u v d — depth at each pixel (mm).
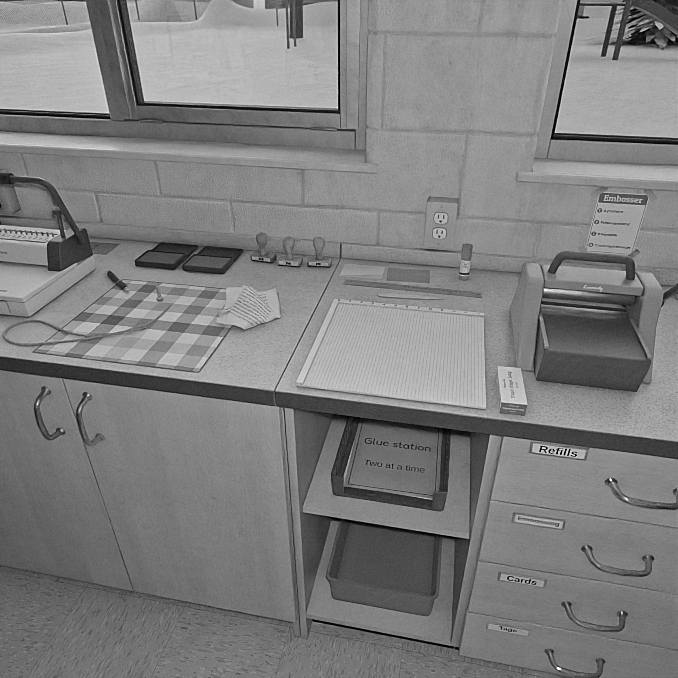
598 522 1014
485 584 1169
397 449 1360
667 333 1136
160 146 1480
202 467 1148
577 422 900
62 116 1589
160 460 1163
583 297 1033
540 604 1168
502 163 1285
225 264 1385
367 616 1391
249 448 1091
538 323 1024
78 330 1137
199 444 1113
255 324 1150
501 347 1089
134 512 1278
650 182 1228
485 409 927
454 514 1197
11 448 1241
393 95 1254
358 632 1476
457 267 1401
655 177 1246
